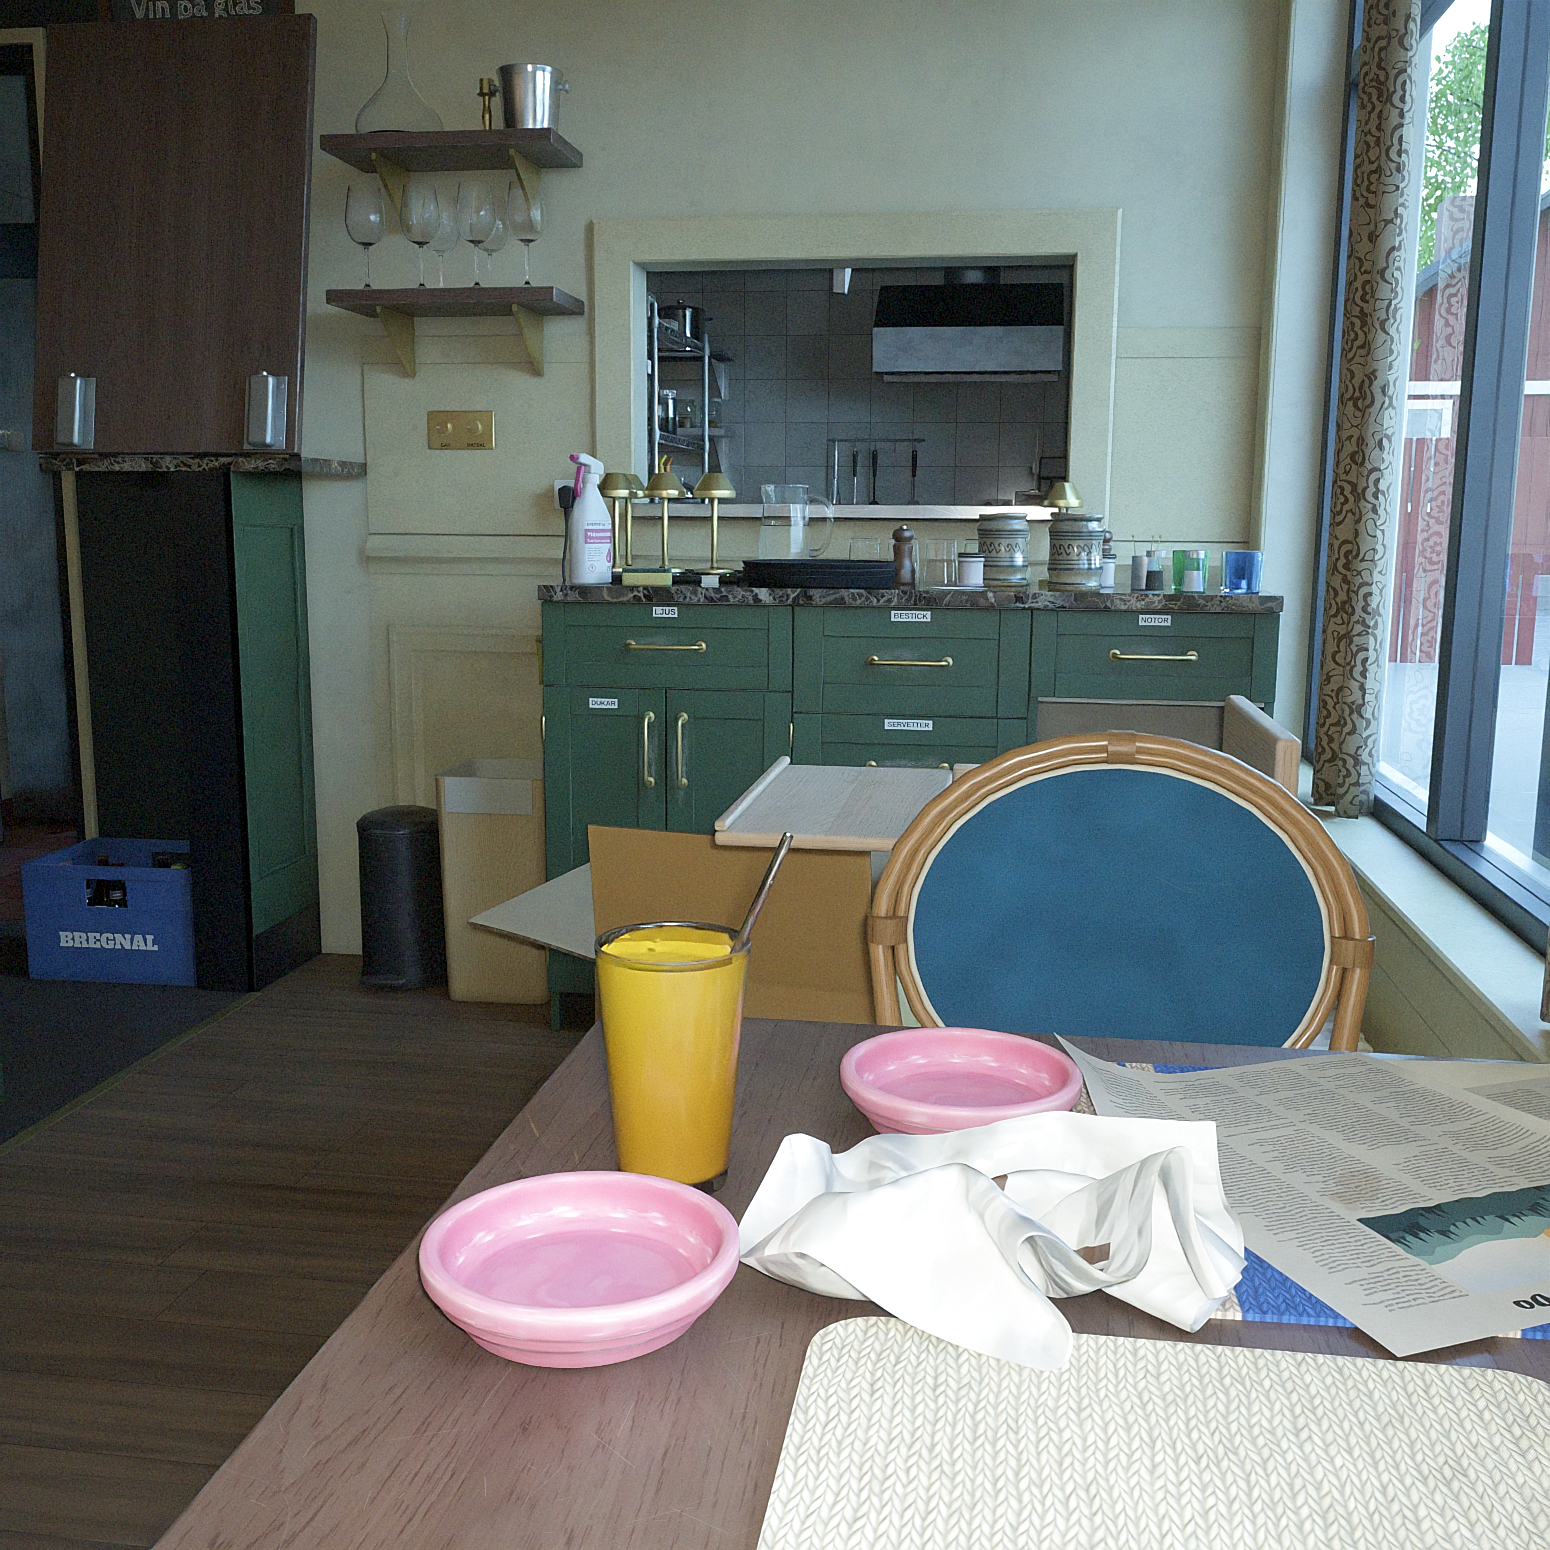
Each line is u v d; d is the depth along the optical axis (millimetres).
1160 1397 544
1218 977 1247
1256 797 1256
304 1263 2188
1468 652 2144
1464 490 2112
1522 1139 766
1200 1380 555
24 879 3483
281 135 3200
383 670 3603
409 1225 2308
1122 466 3275
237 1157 2548
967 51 3196
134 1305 2069
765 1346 581
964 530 3341
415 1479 499
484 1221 635
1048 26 3164
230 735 3339
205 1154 2559
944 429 7163
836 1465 503
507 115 3194
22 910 4125
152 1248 2229
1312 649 3137
